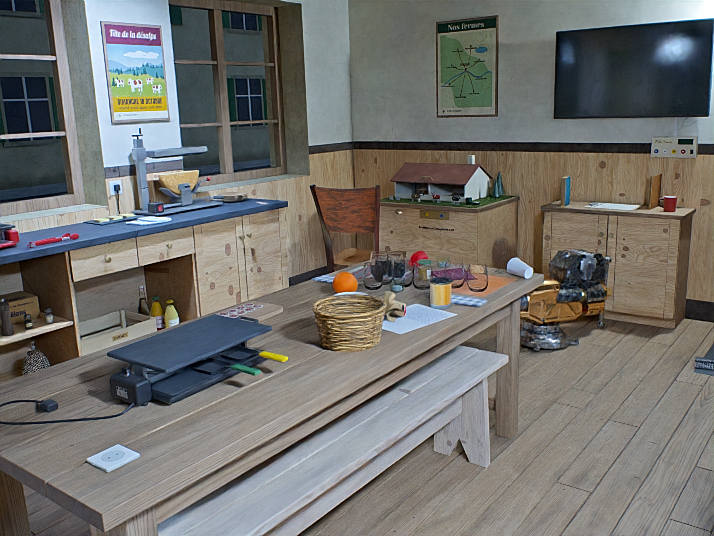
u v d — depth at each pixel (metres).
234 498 1.908
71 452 1.576
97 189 4.263
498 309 2.881
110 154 4.196
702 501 2.583
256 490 1.945
